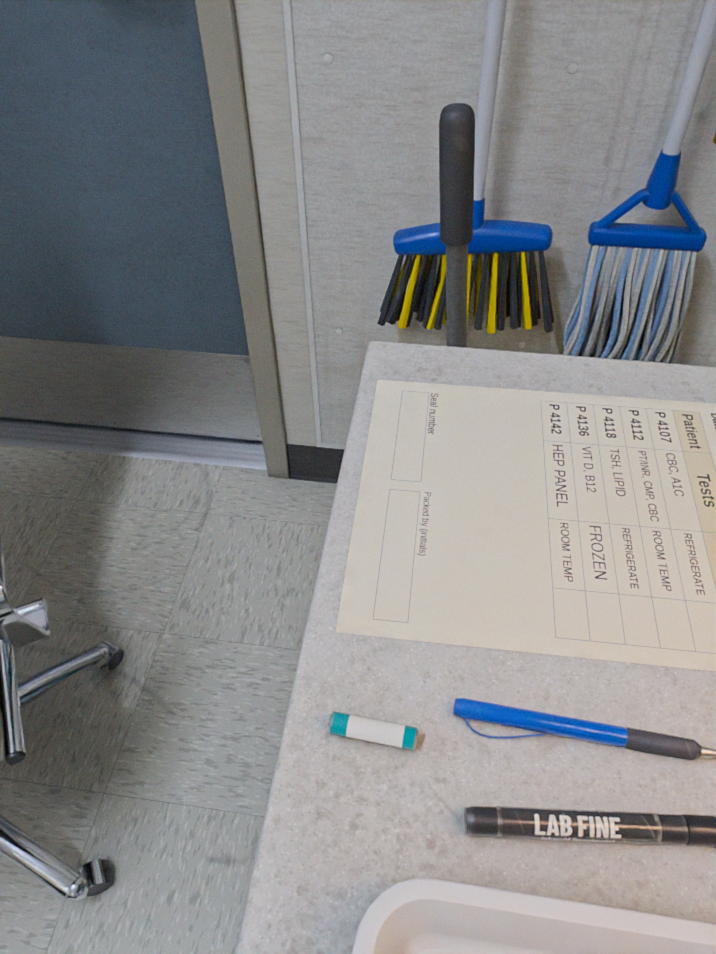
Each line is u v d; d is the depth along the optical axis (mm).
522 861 326
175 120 1234
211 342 1572
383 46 1026
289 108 1107
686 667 388
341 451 1628
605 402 531
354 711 374
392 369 559
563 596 419
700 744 361
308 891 319
